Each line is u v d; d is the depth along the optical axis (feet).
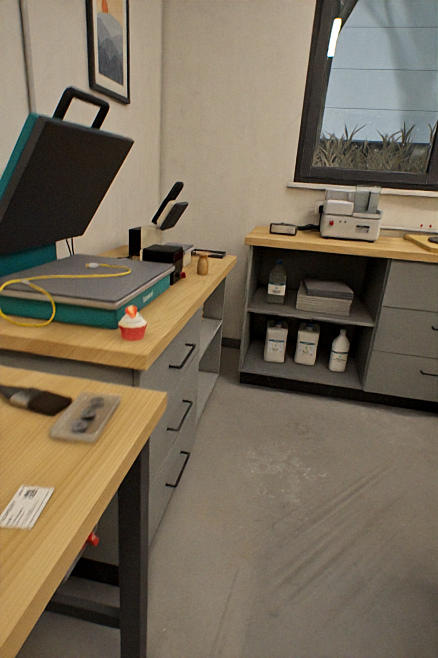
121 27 6.402
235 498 5.344
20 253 4.070
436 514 5.330
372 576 4.424
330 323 9.266
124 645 3.222
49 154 3.229
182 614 3.909
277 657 3.620
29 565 1.472
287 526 4.973
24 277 3.798
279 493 5.483
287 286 9.181
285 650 3.677
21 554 1.511
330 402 7.848
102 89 6.023
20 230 3.603
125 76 6.737
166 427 4.228
